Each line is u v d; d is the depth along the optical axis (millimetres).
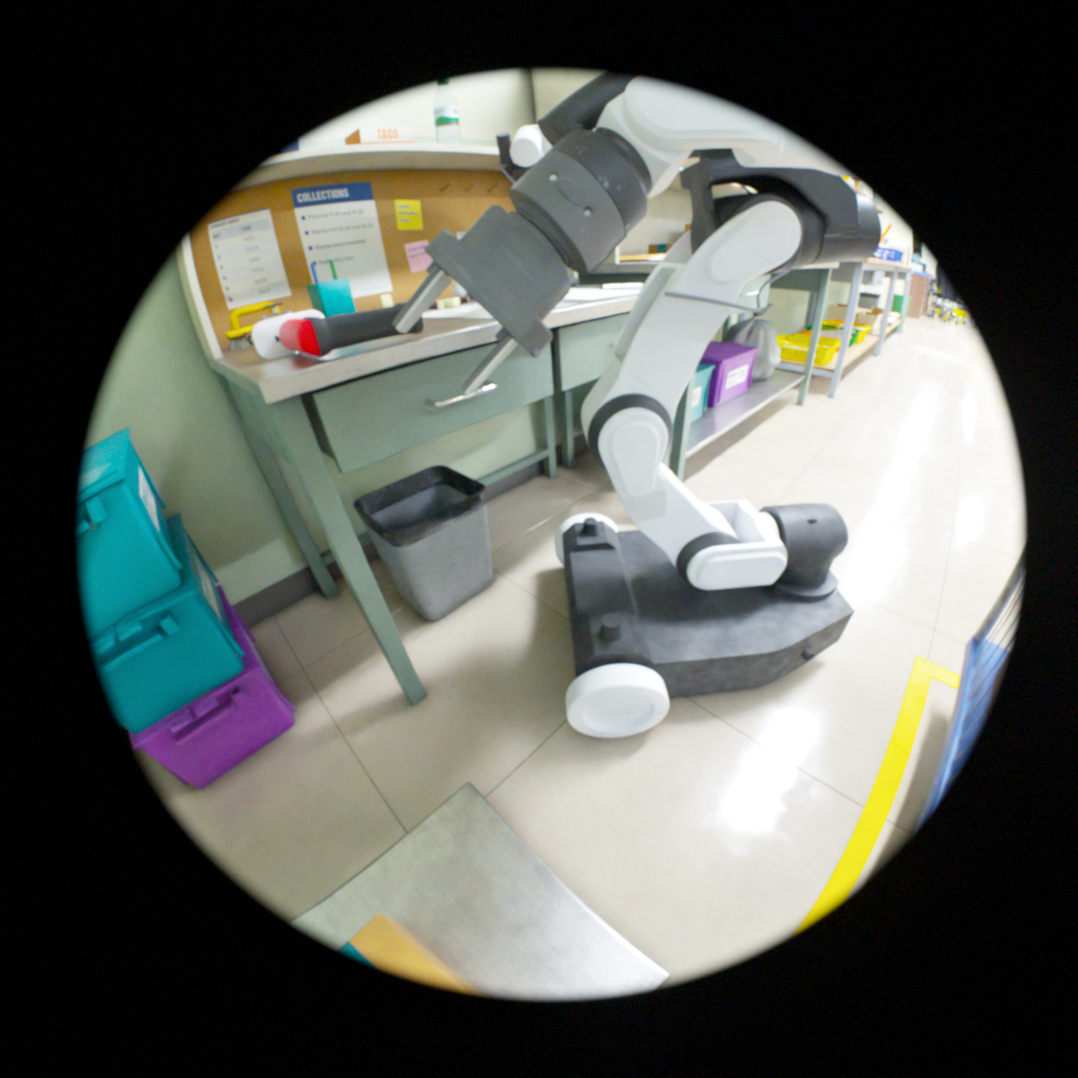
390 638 806
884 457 1781
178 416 854
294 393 498
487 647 1064
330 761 826
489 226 284
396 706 935
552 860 661
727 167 458
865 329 2987
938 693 825
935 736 744
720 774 760
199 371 852
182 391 841
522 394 791
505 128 1099
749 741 808
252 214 764
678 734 837
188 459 904
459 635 1103
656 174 274
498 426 1570
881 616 1035
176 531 787
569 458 1839
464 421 721
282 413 522
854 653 952
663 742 826
